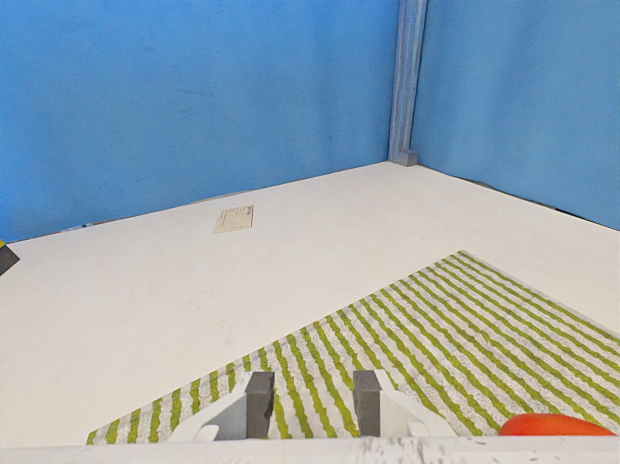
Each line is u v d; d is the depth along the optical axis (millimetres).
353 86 558
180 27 408
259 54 463
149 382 204
